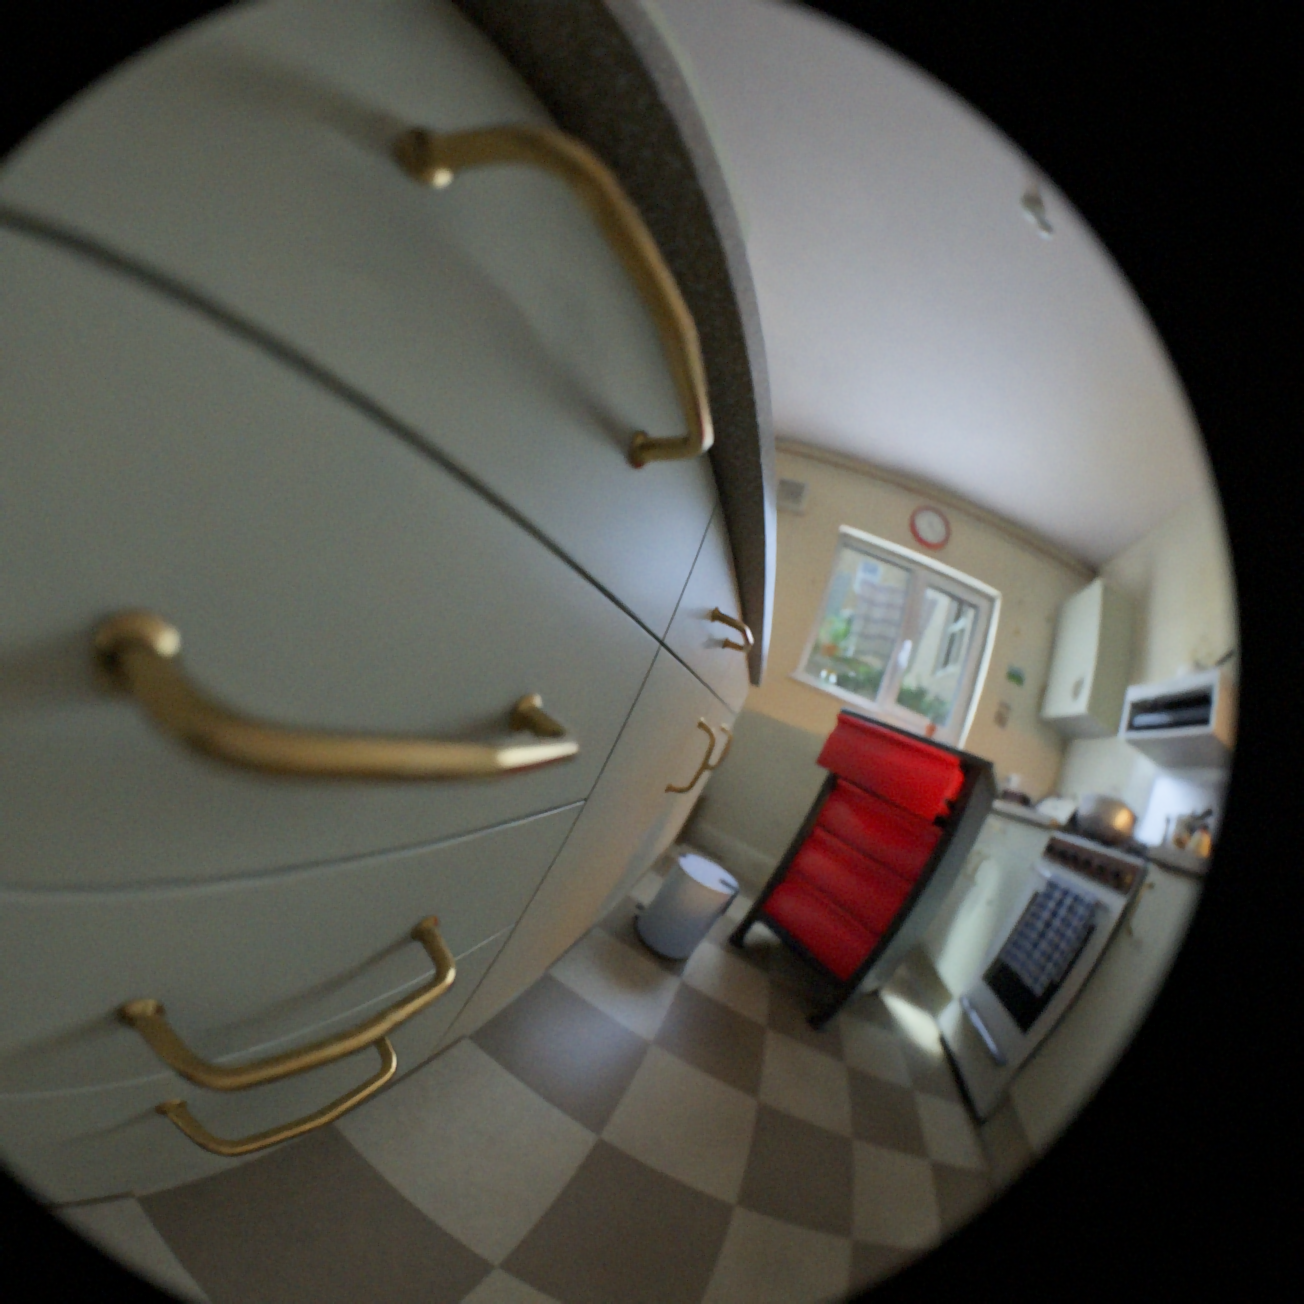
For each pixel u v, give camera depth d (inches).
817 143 14.34
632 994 31.16
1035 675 44.00
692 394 4.74
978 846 40.28
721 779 82.57
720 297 5.11
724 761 82.93
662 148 2.57
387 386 3.40
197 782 3.39
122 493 2.07
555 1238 7.48
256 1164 7.42
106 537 2.09
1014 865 28.34
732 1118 16.85
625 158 2.96
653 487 8.41
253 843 4.15
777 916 41.02
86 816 2.43
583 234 3.97
